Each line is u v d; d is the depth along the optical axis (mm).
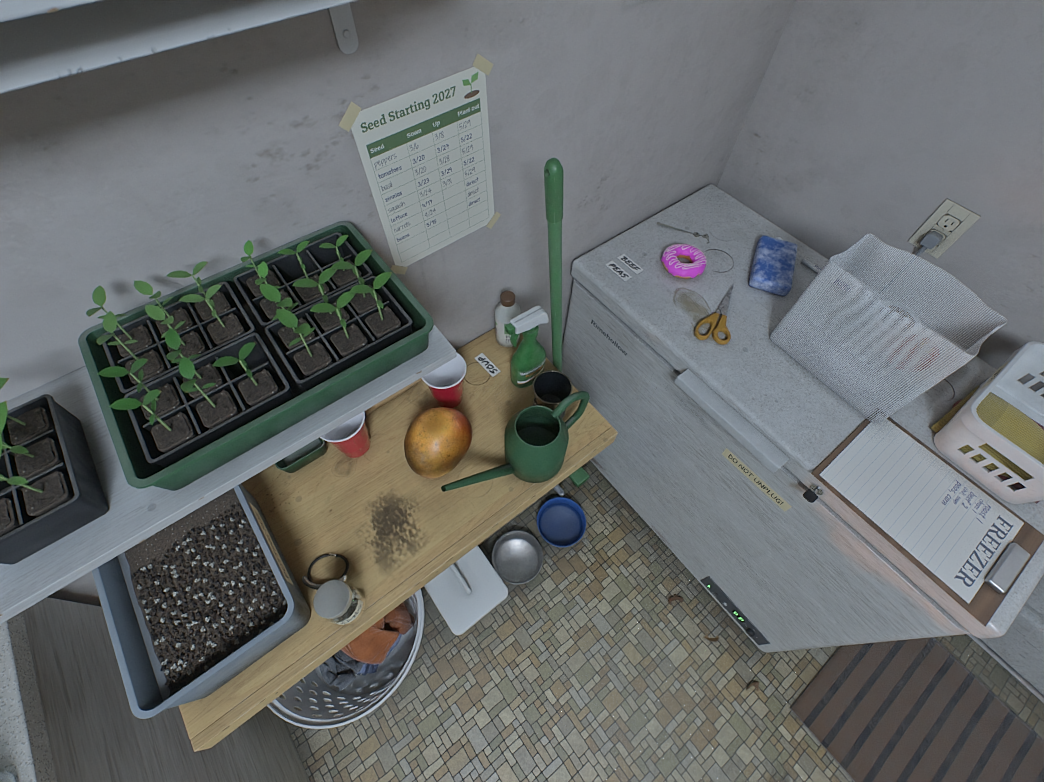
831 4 979
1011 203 915
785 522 1027
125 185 512
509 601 1528
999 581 769
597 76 821
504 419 1036
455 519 918
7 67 271
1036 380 931
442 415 908
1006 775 1315
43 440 505
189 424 517
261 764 1121
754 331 1054
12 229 479
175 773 861
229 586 771
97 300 529
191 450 514
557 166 635
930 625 849
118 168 498
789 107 1142
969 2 826
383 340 581
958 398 971
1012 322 1009
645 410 1254
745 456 1020
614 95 879
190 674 708
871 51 966
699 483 1225
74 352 599
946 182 978
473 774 1296
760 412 944
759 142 1243
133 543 510
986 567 790
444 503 935
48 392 594
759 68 1116
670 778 1300
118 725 807
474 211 861
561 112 827
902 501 848
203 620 750
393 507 927
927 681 1430
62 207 492
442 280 939
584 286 1177
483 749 1326
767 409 948
